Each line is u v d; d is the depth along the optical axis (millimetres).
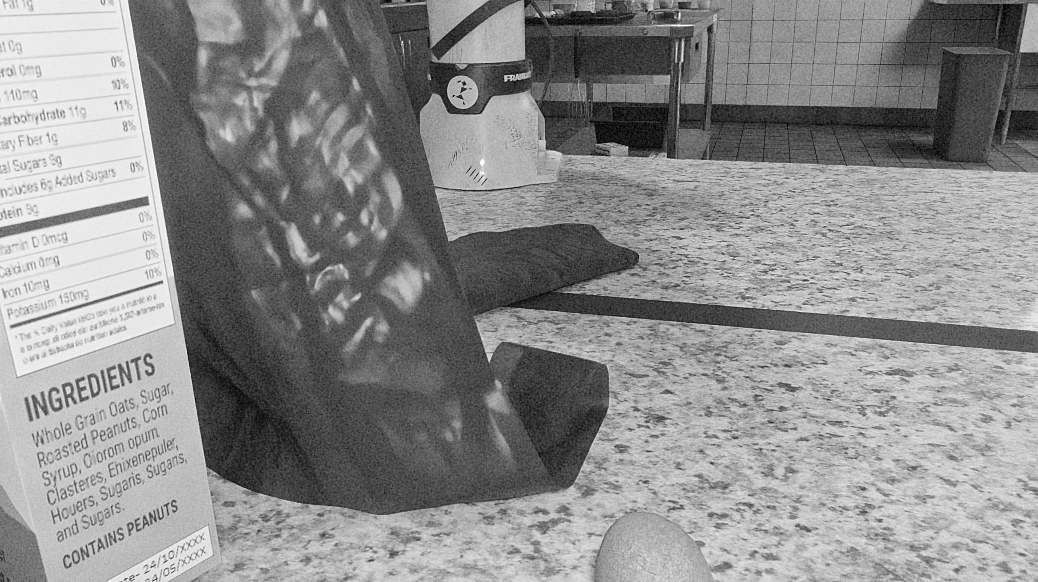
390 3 5518
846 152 5328
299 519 378
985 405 468
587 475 408
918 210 862
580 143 4202
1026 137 5724
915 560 345
